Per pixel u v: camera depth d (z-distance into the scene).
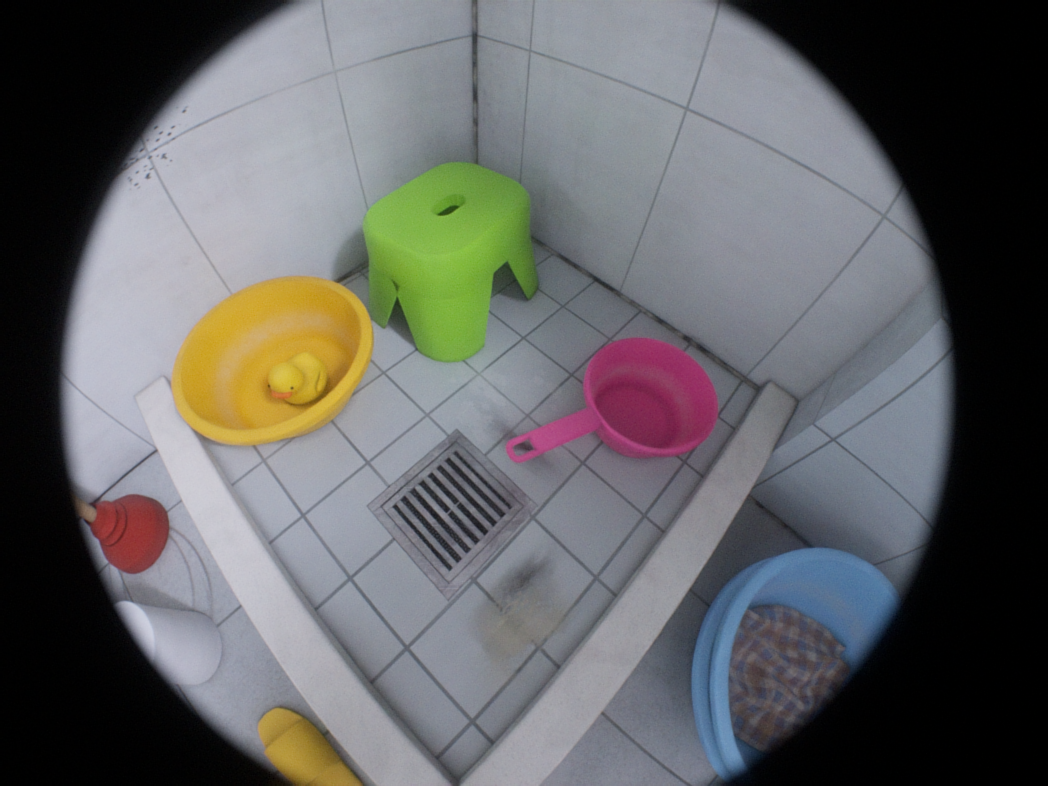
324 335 0.582
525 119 0.587
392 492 0.481
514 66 0.535
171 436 0.471
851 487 0.438
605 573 0.443
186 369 0.453
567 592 0.430
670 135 0.452
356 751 0.316
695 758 0.404
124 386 0.480
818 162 0.355
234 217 0.470
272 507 0.462
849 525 0.471
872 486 0.413
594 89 0.480
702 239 0.511
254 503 0.463
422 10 0.459
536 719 0.340
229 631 0.457
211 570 0.495
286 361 0.572
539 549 0.454
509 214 0.514
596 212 0.609
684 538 0.438
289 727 0.398
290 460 0.496
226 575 0.390
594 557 0.452
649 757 0.408
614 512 0.481
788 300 0.473
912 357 0.306
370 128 0.531
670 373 0.536
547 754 0.324
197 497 0.432
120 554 0.446
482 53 0.555
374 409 0.541
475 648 0.397
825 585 0.427
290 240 0.554
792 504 0.531
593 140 0.531
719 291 0.540
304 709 0.419
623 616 0.393
